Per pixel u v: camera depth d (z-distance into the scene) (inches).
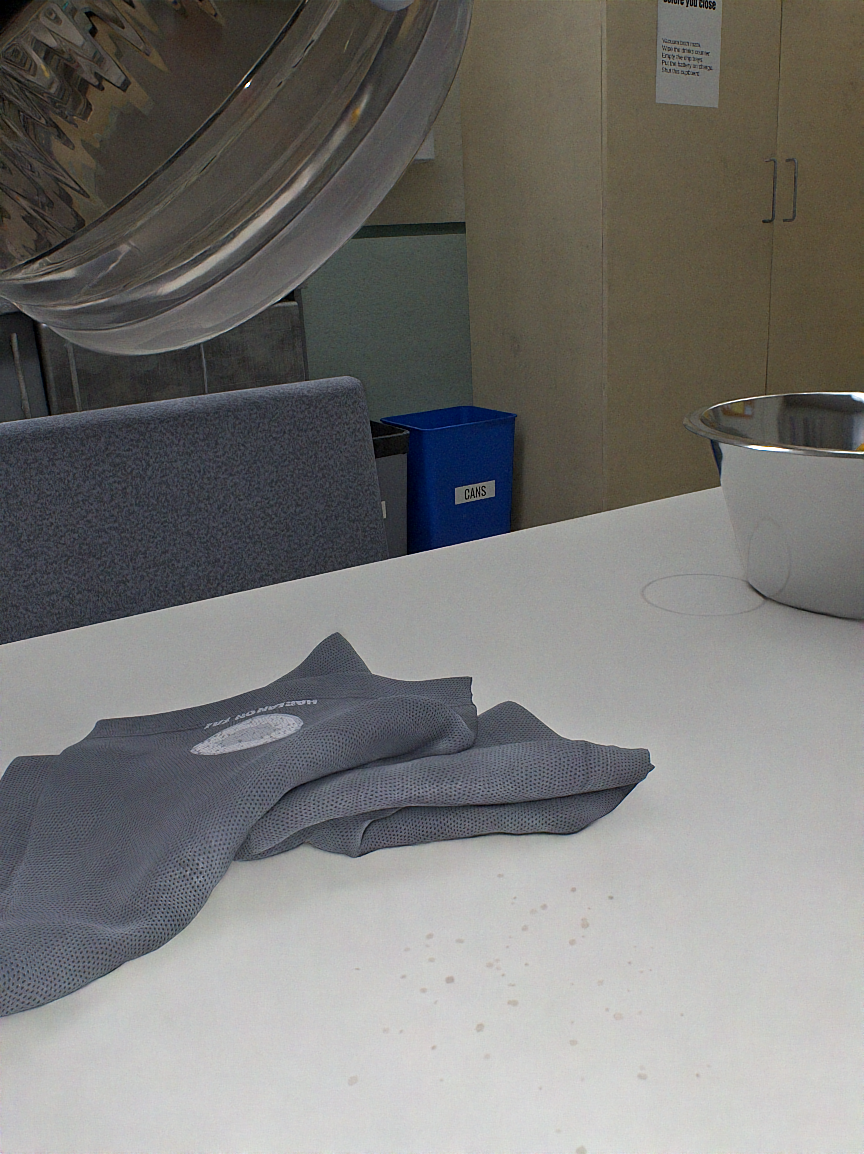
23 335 74.00
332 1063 9.50
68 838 13.09
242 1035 9.91
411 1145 8.55
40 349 74.69
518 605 21.46
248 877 12.50
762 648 18.52
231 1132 8.77
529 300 107.42
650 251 97.22
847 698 16.35
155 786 13.54
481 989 10.37
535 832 13.13
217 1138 8.71
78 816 13.43
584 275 98.24
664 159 95.17
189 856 11.69
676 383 103.48
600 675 17.78
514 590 22.40
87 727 16.84
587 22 89.91
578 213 97.00
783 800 13.52
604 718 16.17
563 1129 8.63
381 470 103.68
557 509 111.08
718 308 103.75
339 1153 8.51
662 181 95.74
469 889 12.03
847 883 11.70
